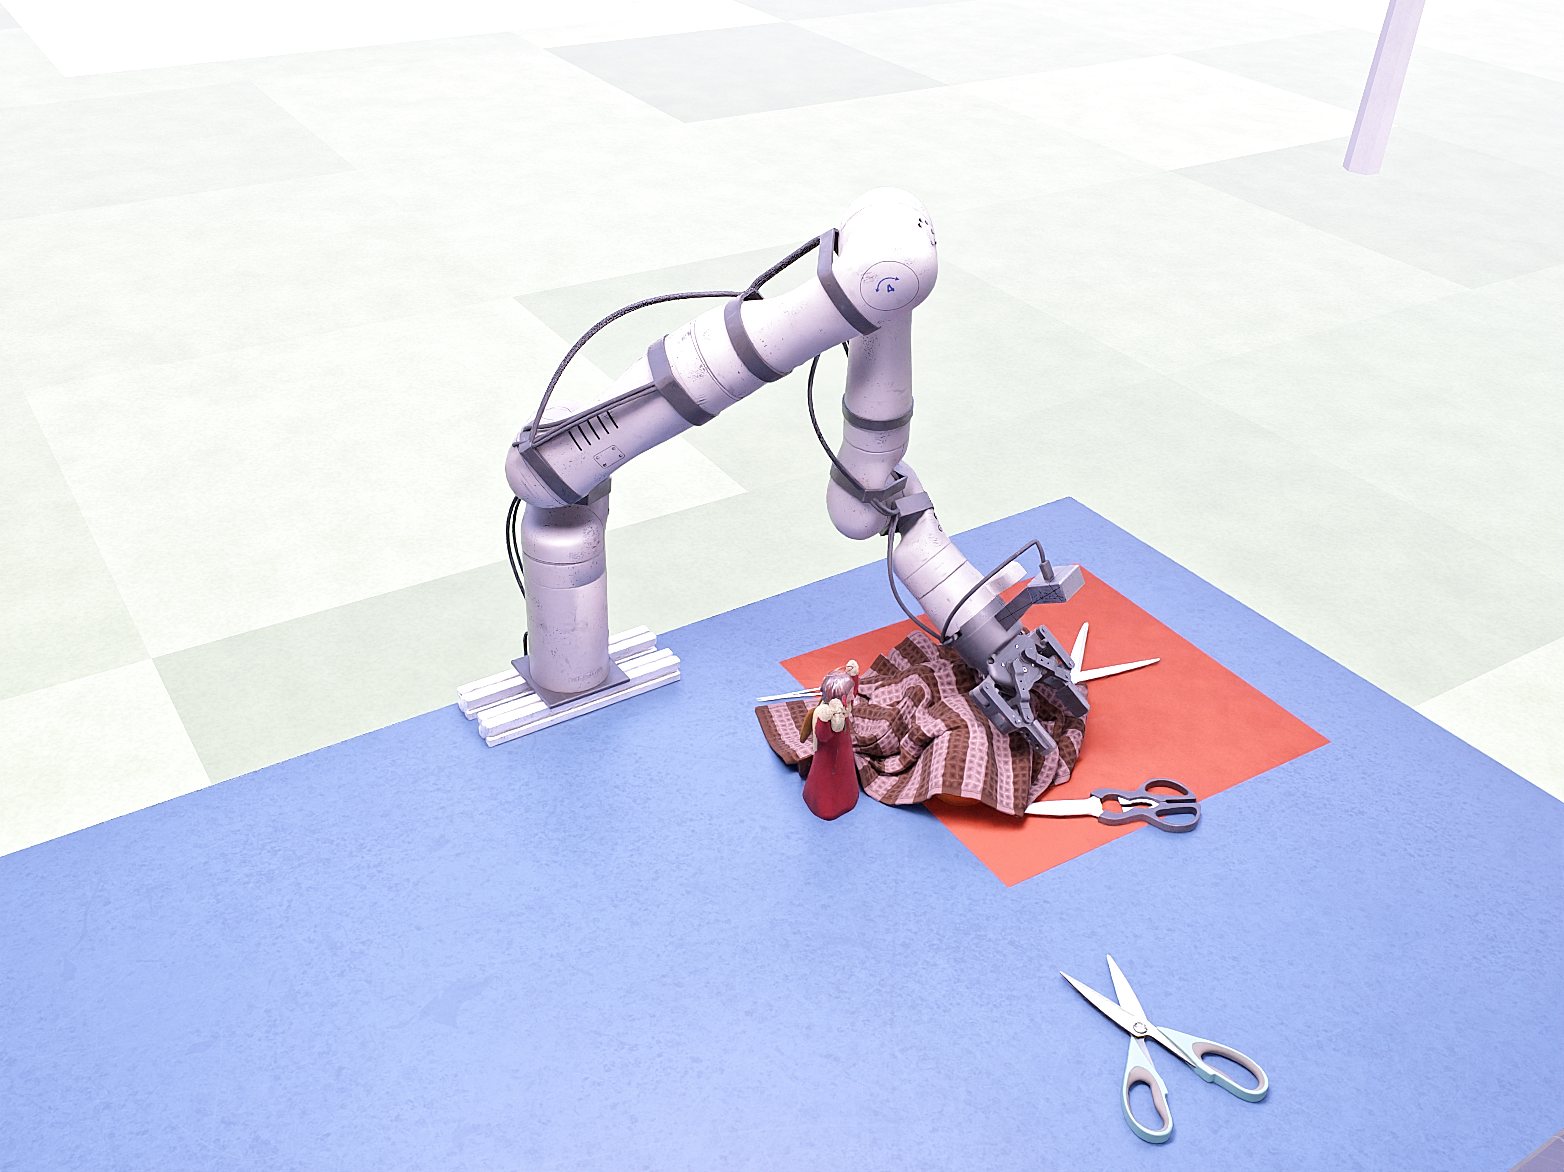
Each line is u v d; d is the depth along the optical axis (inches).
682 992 54.90
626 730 67.60
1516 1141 50.64
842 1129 50.16
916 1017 54.28
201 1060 51.66
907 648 71.29
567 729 67.53
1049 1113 50.97
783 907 58.68
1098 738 68.22
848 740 62.35
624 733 67.42
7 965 54.93
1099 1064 52.77
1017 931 58.01
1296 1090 52.11
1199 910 59.28
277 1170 48.15
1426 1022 54.86
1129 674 72.47
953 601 62.94
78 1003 53.56
